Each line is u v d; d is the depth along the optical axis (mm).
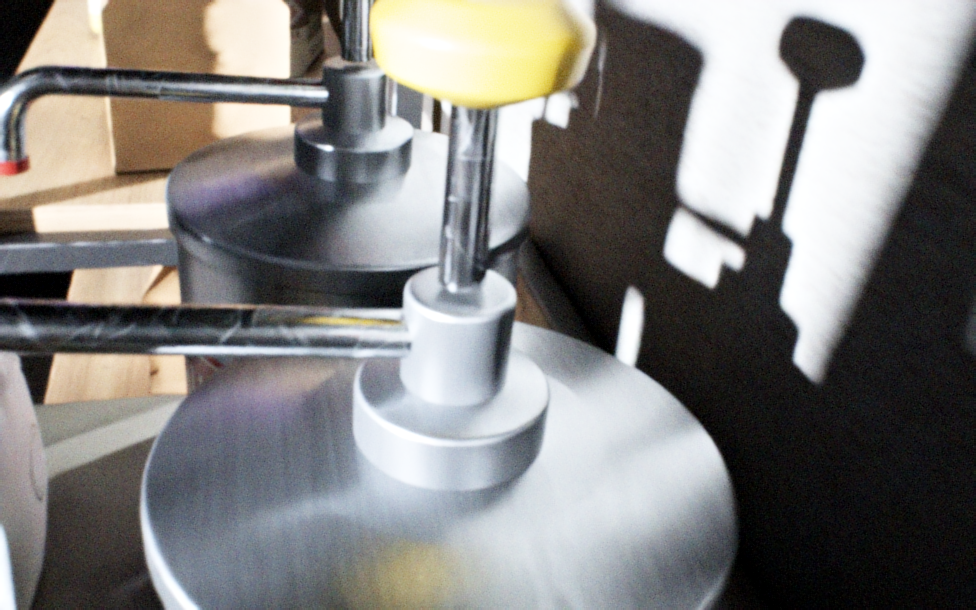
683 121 383
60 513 478
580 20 186
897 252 264
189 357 392
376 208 358
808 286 306
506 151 623
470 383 220
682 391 396
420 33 175
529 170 578
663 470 242
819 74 295
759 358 337
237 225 347
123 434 536
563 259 528
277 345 212
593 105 474
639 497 230
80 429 537
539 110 554
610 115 454
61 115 949
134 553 460
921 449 259
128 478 505
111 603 432
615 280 459
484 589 201
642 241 427
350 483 221
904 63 257
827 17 289
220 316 209
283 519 213
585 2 477
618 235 453
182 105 831
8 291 2109
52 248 757
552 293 516
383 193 367
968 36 235
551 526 216
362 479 222
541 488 225
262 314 212
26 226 769
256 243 338
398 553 205
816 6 294
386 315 220
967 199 238
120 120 816
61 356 1208
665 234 404
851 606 292
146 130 829
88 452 521
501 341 219
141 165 838
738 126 343
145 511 220
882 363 273
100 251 769
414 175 384
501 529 213
